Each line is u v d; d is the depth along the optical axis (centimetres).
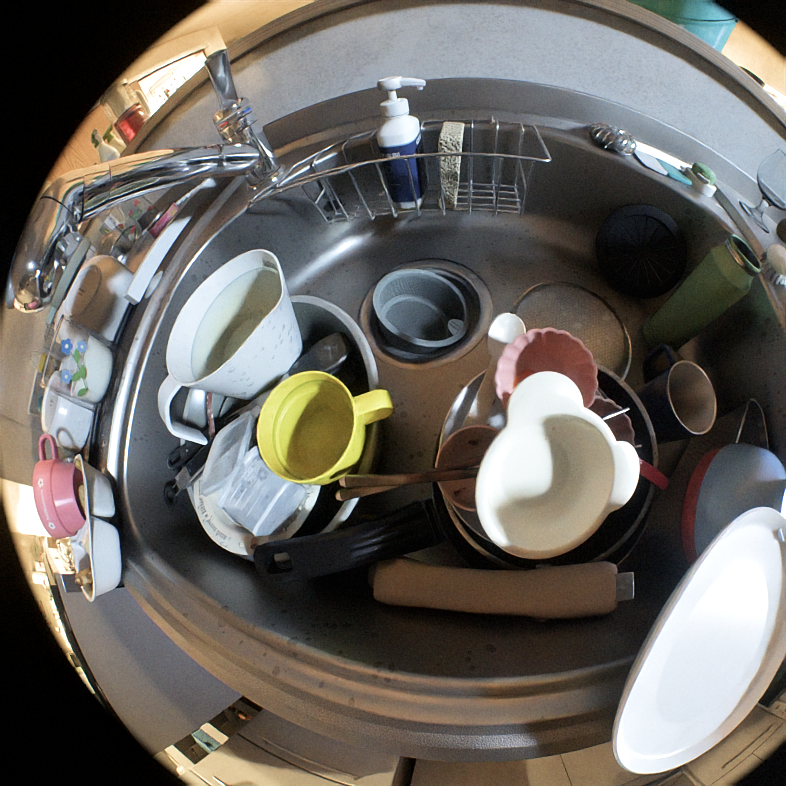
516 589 15.6
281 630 9.8
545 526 15.9
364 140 22.8
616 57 10.0
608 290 34.7
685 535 14.2
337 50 11.1
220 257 22.3
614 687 7.2
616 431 20.6
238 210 20.0
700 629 6.7
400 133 18.2
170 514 16.0
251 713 40.5
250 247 25.1
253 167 17.6
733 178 18.9
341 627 12.2
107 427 11.0
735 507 10.6
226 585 11.9
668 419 21.2
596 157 22.2
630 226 27.8
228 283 19.8
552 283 33.6
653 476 17.2
